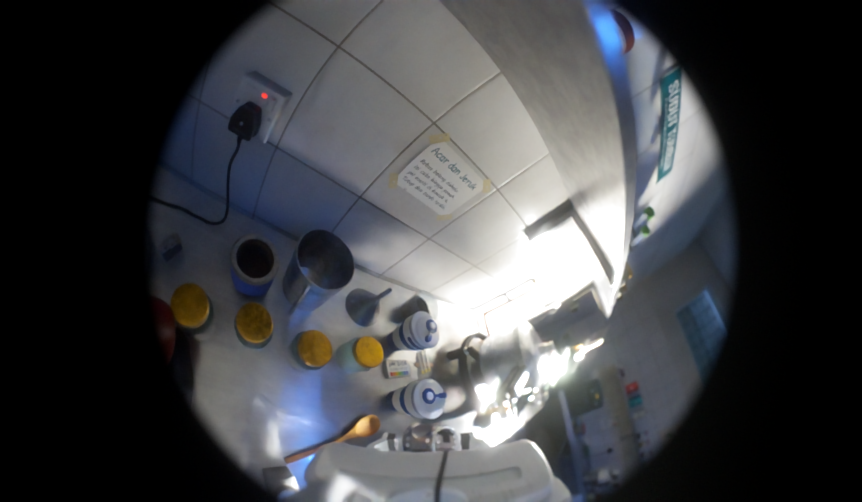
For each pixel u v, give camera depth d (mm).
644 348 1357
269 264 313
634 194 153
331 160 322
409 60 220
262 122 202
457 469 105
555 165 393
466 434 171
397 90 255
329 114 258
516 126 327
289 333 321
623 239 221
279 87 189
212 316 202
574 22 55
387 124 297
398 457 120
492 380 532
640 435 861
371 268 586
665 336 1223
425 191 415
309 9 120
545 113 226
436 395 362
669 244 999
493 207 479
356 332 452
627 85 71
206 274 219
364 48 191
